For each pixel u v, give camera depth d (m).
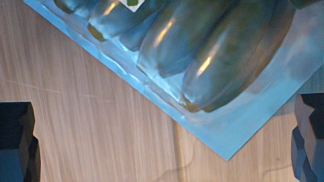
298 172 0.137
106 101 0.317
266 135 0.326
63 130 0.324
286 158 0.331
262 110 0.319
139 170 0.333
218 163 0.332
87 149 0.328
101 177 0.335
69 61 0.308
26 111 0.124
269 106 0.318
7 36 0.303
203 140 0.326
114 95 0.316
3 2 0.295
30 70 0.310
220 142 0.326
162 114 0.320
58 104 0.318
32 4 0.295
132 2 0.263
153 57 0.277
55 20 0.299
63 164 0.332
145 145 0.328
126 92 0.315
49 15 0.298
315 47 0.305
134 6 0.264
